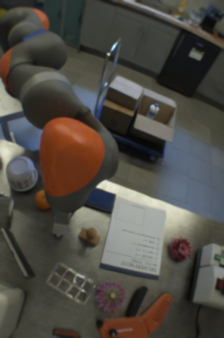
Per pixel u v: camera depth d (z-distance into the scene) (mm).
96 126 439
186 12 2221
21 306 429
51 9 2239
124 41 2323
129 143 1810
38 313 454
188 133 2323
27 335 416
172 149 2120
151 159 1940
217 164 2197
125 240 614
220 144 2396
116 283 523
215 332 519
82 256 564
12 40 589
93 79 2393
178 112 2479
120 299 500
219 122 2641
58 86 414
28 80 422
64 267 535
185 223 700
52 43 510
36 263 521
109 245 595
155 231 653
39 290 486
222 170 2173
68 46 2684
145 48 2328
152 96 1805
